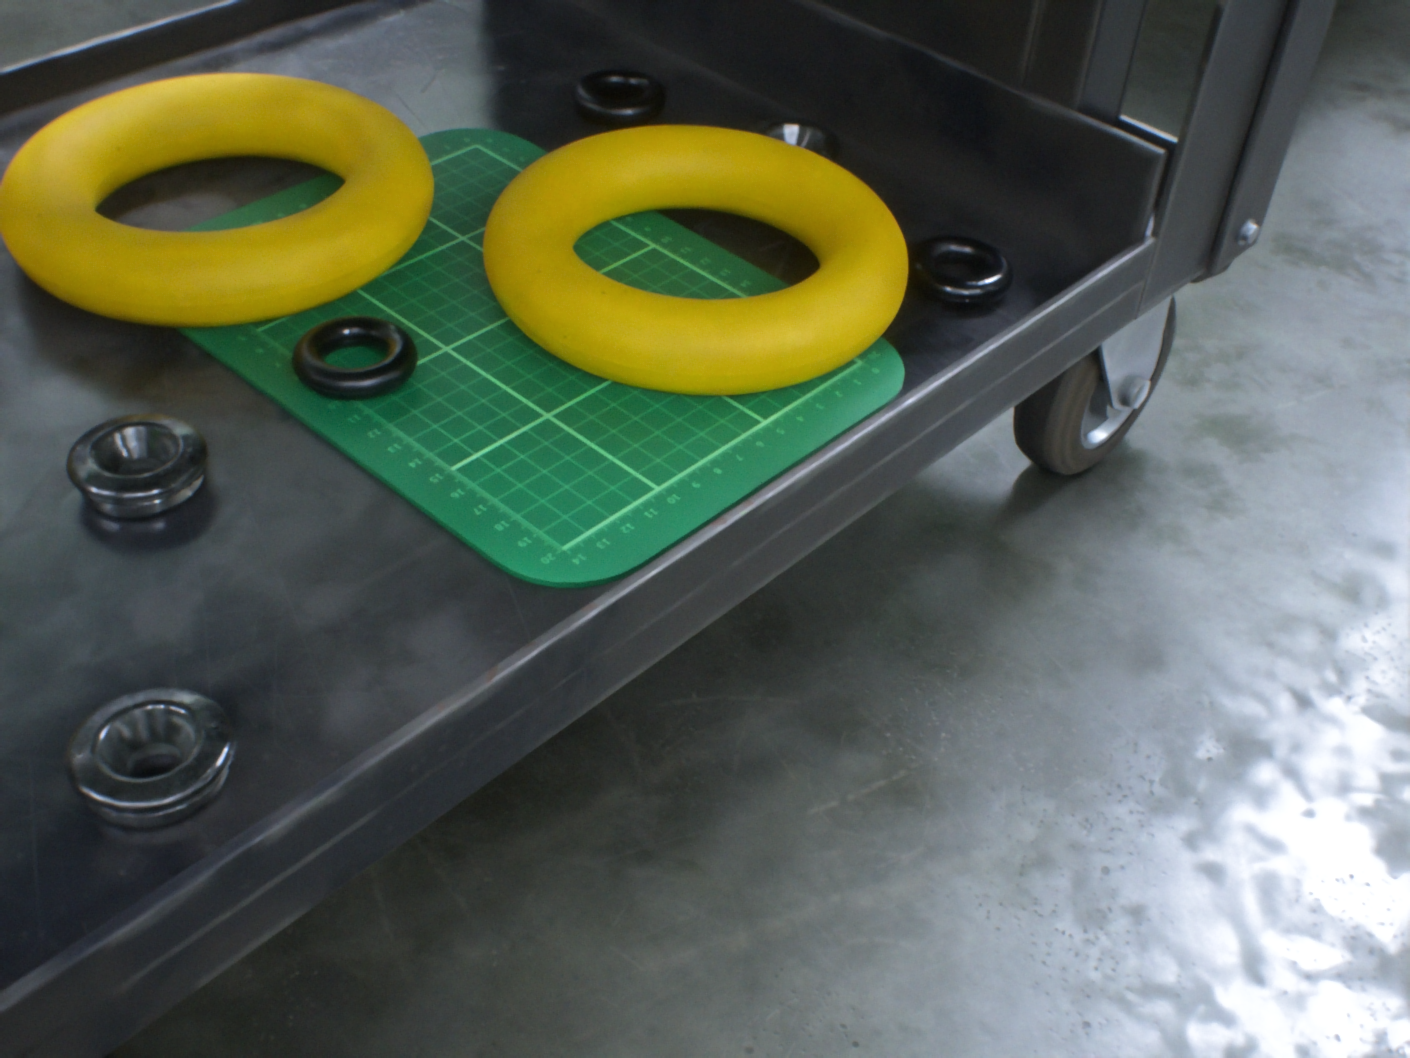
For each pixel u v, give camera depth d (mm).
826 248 567
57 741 410
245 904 381
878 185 653
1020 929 570
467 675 437
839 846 591
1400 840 612
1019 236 631
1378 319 887
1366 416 818
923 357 565
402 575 464
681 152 600
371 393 515
